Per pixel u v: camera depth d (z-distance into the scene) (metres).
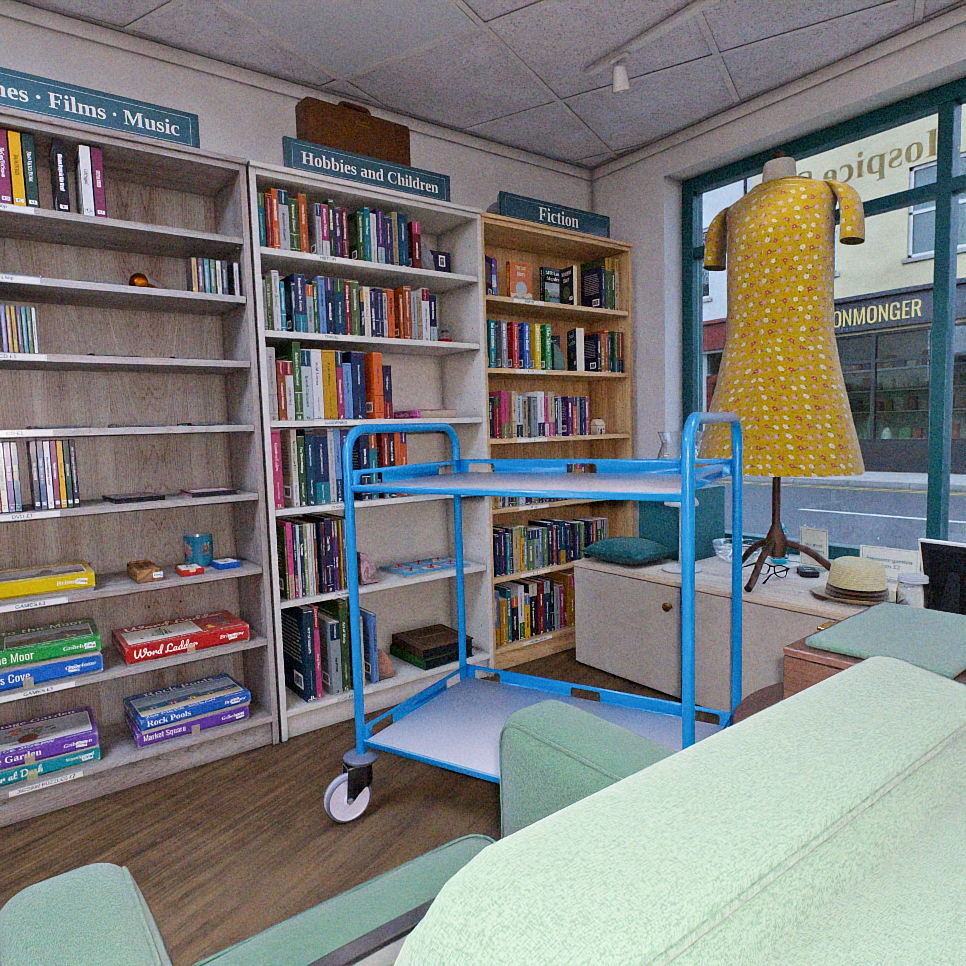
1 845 1.712
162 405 2.222
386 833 1.714
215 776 2.027
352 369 2.351
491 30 2.174
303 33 2.158
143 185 2.154
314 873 1.567
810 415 2.144
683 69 2.455
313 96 2.500
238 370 2.200
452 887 0.275
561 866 0.279
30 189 1.767
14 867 1.622
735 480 1.710
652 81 2.534
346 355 2.376
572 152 3.167
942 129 2.302
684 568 1.286
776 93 2.603
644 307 3.202
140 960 0.557
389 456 2.459
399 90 2.541
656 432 3.202
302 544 2.272
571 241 2.968
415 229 2.485
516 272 2.976
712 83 2.562
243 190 2.070
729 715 1.787
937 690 0.456
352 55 2.293
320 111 2.340
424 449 2.846
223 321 2.303
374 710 2.462
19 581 1.799
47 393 2.028
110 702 2.175
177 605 2.283
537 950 0.245
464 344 2.605
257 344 2.137
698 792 0.332
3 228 1.860
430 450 2.865
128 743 2.043
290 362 2.219
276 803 1.869
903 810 0.370
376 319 2.404
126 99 1.885
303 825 1.760
